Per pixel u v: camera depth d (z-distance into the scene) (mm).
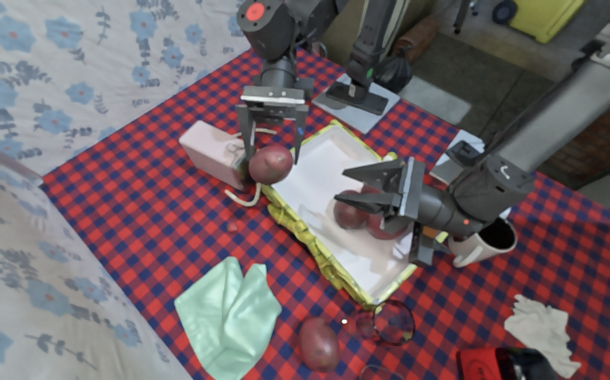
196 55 776
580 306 524
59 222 550
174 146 699
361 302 461
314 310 510
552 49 2383
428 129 749
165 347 469
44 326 280
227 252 562
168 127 732
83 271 456
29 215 465
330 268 503
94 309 385
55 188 629
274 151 405
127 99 695
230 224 569
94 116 657
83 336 317
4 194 454
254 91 402
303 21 409
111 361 320
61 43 528
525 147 348
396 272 505
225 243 572
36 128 579
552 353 457
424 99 2022
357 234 546
